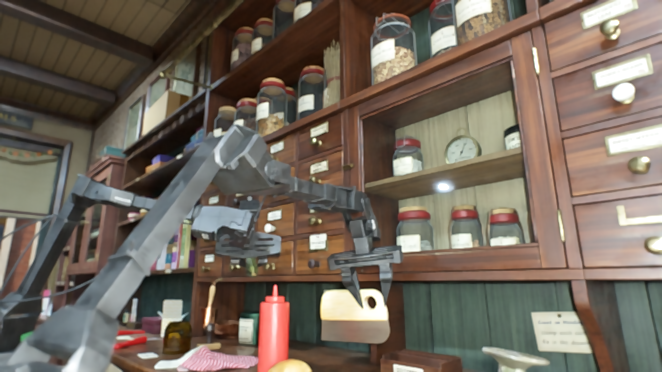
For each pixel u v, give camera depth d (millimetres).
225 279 1317
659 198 527
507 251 660
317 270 994
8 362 317
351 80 1053
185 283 2027
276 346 702
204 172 433
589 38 625
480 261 691
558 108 641
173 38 2841
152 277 2370
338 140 1022
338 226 967
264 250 908
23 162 4087
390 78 907
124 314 2260
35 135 4051
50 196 4190
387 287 743
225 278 1318
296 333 1328
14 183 3993
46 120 4153
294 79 1561
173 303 1709
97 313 311
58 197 4103
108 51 2900
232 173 495
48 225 4106
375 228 764
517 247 654
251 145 463
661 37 557
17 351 323
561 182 619
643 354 672
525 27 697
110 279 342
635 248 537
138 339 1241
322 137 1073
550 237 616
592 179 588
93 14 2681
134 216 2321
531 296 816
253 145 466
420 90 855
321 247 995
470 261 704
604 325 609
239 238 800
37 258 764
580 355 737
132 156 2459
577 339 744
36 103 4010
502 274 660
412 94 869
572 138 618
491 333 862
